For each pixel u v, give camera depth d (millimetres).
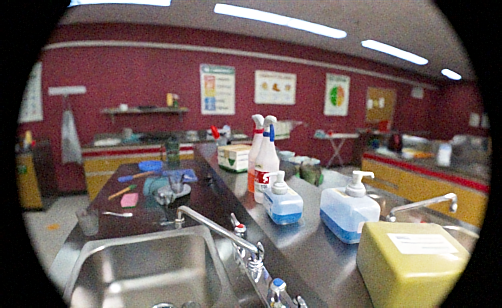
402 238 341
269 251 529
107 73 2961
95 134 3055
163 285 741
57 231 2118
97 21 2713
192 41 3342
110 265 682
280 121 4232
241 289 533
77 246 647
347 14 2636
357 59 4764
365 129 5310
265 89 4016
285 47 3999
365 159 2841
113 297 655
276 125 4093
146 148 2872
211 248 697
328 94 4624
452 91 6016
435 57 3998
